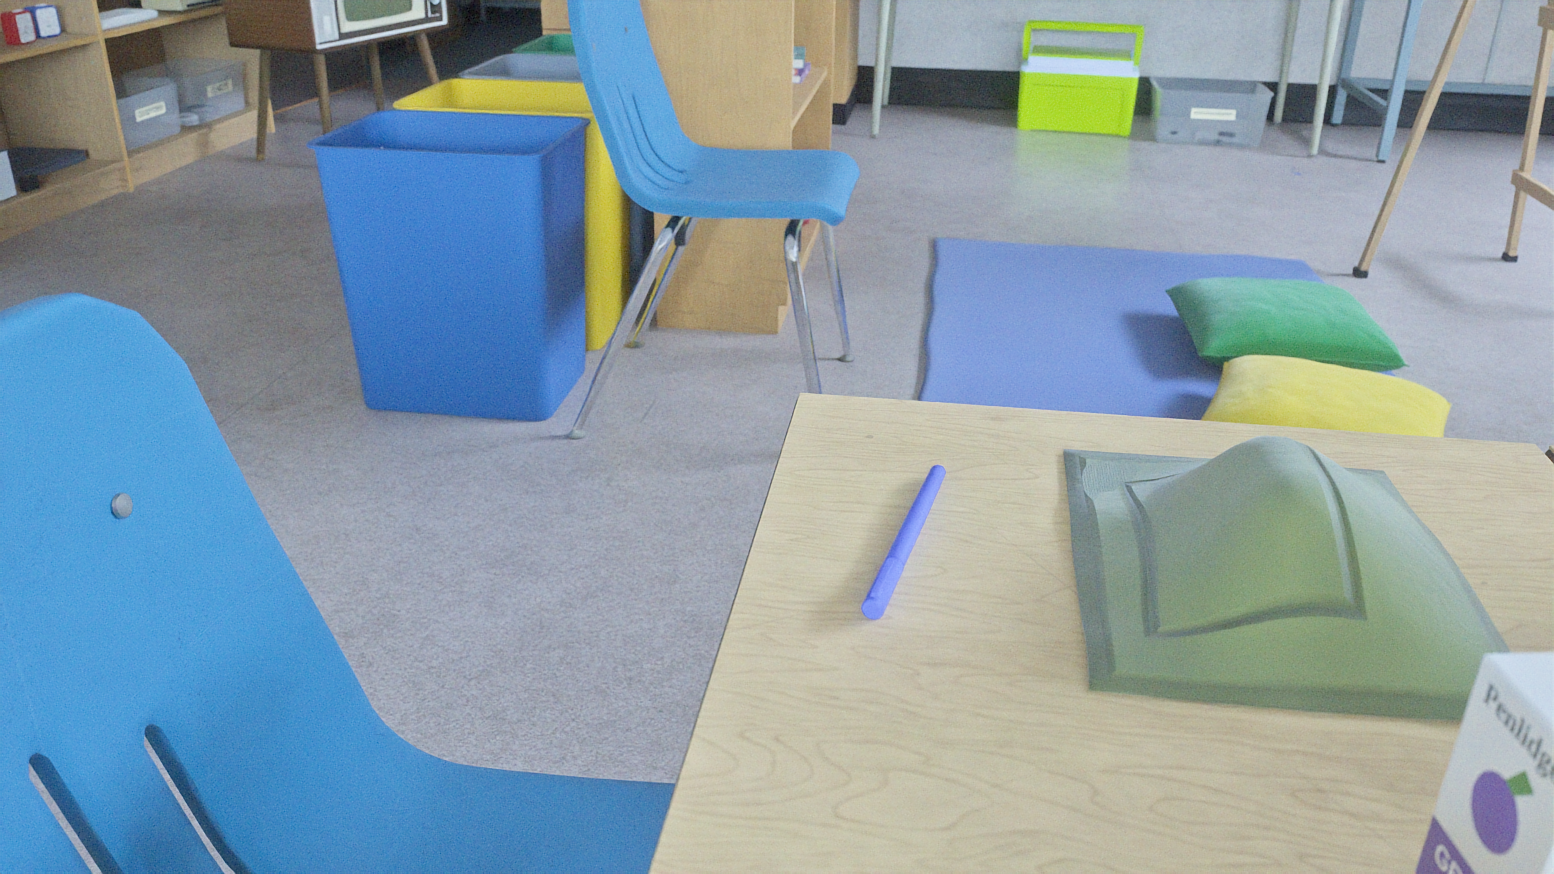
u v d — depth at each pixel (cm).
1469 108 498.5
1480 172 437.3
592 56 207.5
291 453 225.4
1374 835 44.0
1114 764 47.3
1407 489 68.0
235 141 449.7
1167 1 499.2
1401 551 54.7
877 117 467.5
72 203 367.0
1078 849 43.3
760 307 280.4
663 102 245.0
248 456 224.1
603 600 183.4
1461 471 70.0
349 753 79.4
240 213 367.5
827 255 258.6
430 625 177.0
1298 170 434.7
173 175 407.7
